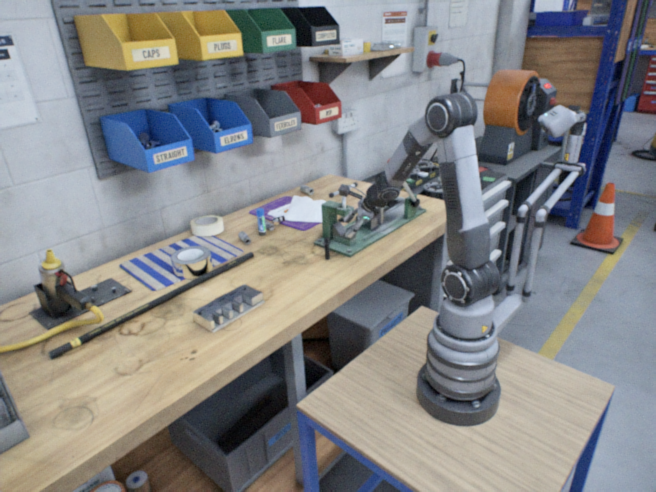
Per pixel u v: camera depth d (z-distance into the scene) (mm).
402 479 1007
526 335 2536
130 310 1268
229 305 1230
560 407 1164
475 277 1006
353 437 1108
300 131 2057
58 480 813
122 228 1558
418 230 1644
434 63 2510
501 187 2346
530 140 2888
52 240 1402
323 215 1548
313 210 1779
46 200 1359
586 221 3789
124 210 1546
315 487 1336
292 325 1190
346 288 1331
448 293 1060
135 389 999
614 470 1796
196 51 1341
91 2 1293
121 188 1518
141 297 1324
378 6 2222
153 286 1367
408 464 1037
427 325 1481
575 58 3300
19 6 1189
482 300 1046
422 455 1056
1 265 1317
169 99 1547
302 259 1486
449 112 924
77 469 835
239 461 1499
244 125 1550
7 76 1207
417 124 1022
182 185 1685
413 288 2276
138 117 1472
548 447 1062
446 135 953
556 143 5844
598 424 1259
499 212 2502
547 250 3380
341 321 1899
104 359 1091
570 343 2464
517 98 2544
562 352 2404
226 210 1867
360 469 1843
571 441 1074
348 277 1378
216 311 1198
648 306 2728
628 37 3224
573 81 3360
